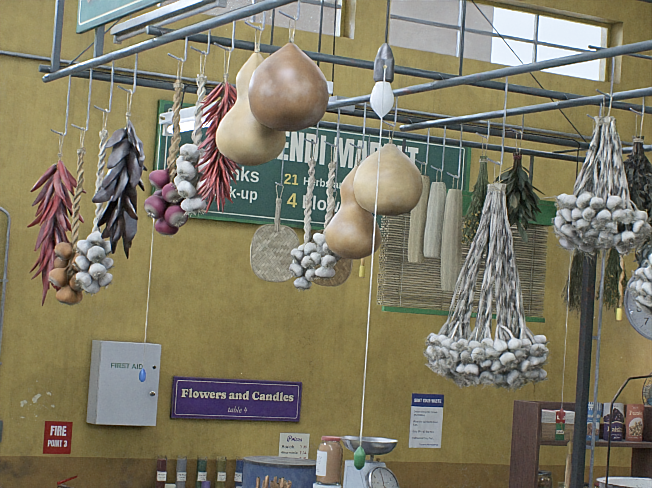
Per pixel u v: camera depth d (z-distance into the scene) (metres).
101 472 8.685
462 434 9.860
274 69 3.482
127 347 8.613
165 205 4.088
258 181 9.155
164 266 8.890
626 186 4.034
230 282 9.090
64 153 8.610
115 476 8.725
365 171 4.884
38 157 8.537
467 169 9.874
